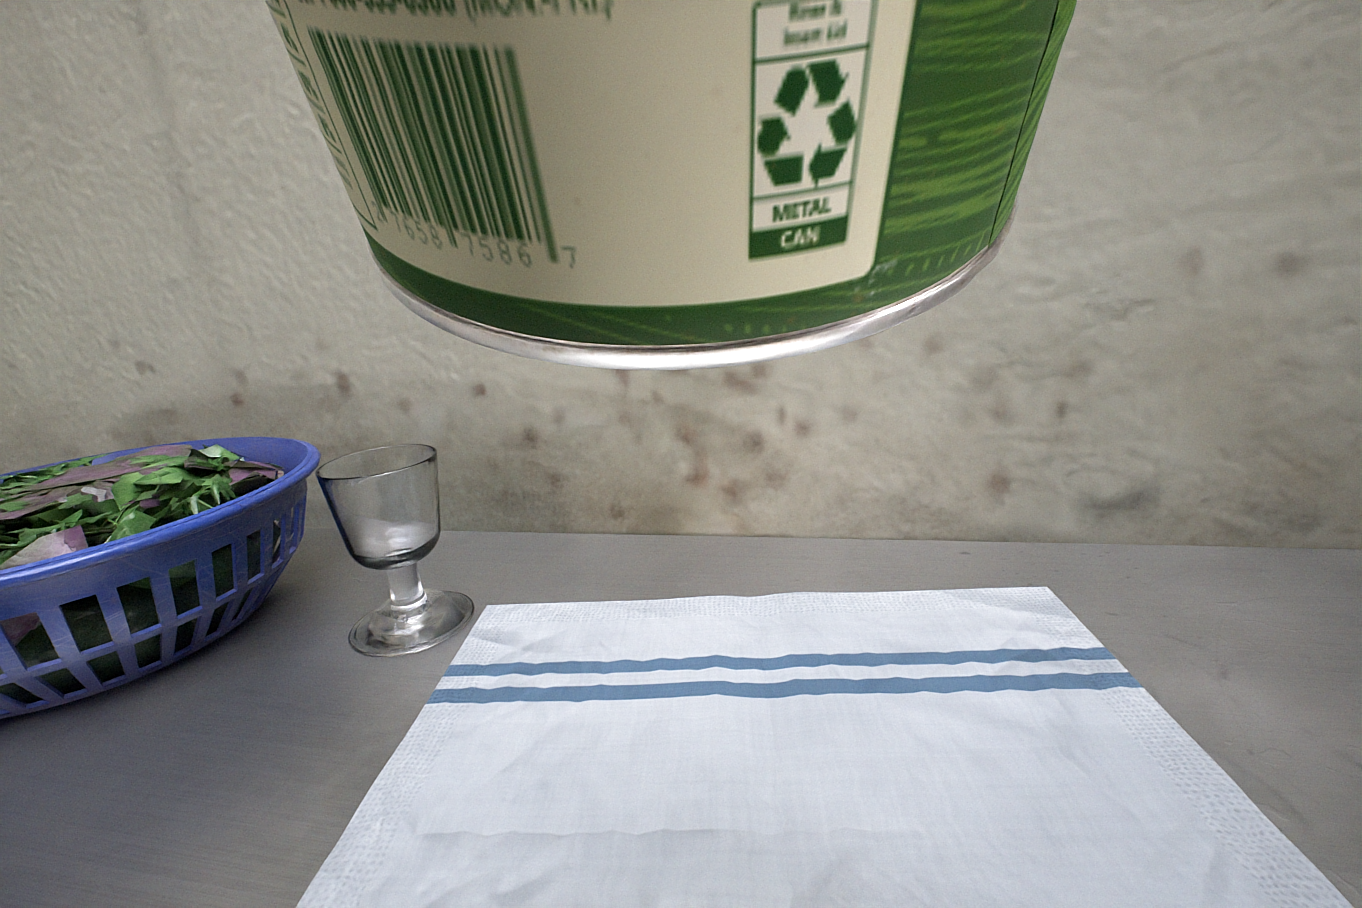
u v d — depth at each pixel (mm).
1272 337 339
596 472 453
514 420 457
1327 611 289
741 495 433
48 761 265
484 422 463
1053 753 222
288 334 481
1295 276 330
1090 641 280
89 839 224
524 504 474
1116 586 323
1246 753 218
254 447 442
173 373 517
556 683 284
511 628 331
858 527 420
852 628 304
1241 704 239
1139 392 361
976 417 384
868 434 402
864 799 210
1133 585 322
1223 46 311
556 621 334
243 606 348
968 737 233
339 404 488
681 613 330
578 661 298
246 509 311
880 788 213
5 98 481
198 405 520
